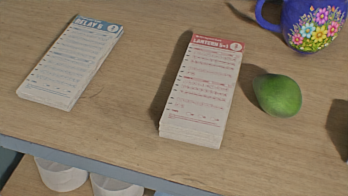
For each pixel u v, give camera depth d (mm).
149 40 738
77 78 655
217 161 577
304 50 705
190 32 754
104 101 645
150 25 765
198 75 643
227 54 675
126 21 772
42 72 663
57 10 790
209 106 603
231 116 629
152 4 806
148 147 590
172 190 583
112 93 656
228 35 750
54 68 669
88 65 675
